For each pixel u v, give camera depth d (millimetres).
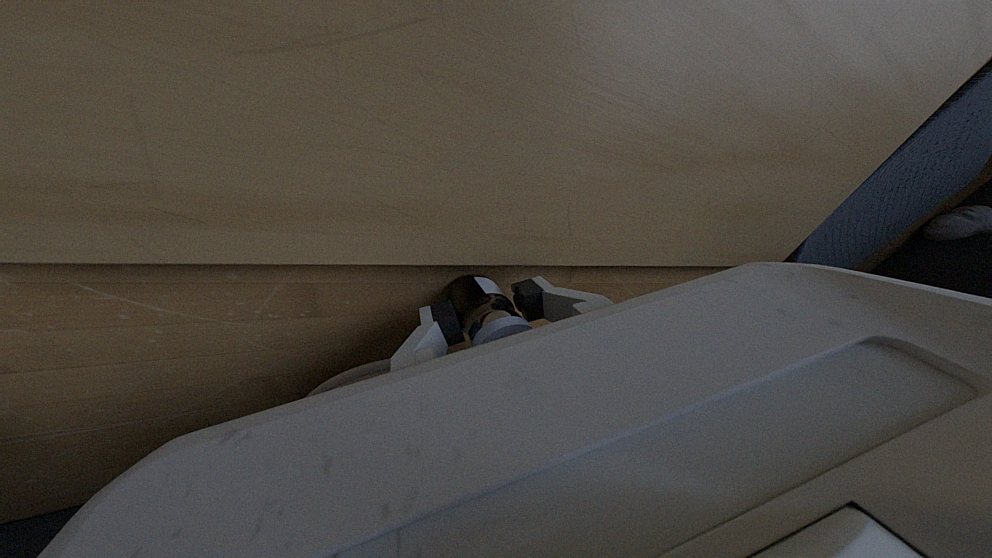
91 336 89
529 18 68
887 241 352
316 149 69
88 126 54
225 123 60
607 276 177
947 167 263
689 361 56
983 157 280
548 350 65
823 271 73
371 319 128
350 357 139
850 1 98
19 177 54
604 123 93
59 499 129
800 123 130
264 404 138
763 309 66
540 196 103
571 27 72
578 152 97
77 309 83
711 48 90
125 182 60
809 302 66
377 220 86
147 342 97
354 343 134
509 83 75
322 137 68
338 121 67
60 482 123
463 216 96
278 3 52
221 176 66
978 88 187
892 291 61
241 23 52
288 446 53
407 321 137
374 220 86
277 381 131
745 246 192
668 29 81
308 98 62
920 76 140
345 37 58
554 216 111
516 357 65
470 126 78
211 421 132
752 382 50
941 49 133
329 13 55
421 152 78
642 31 79
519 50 71
